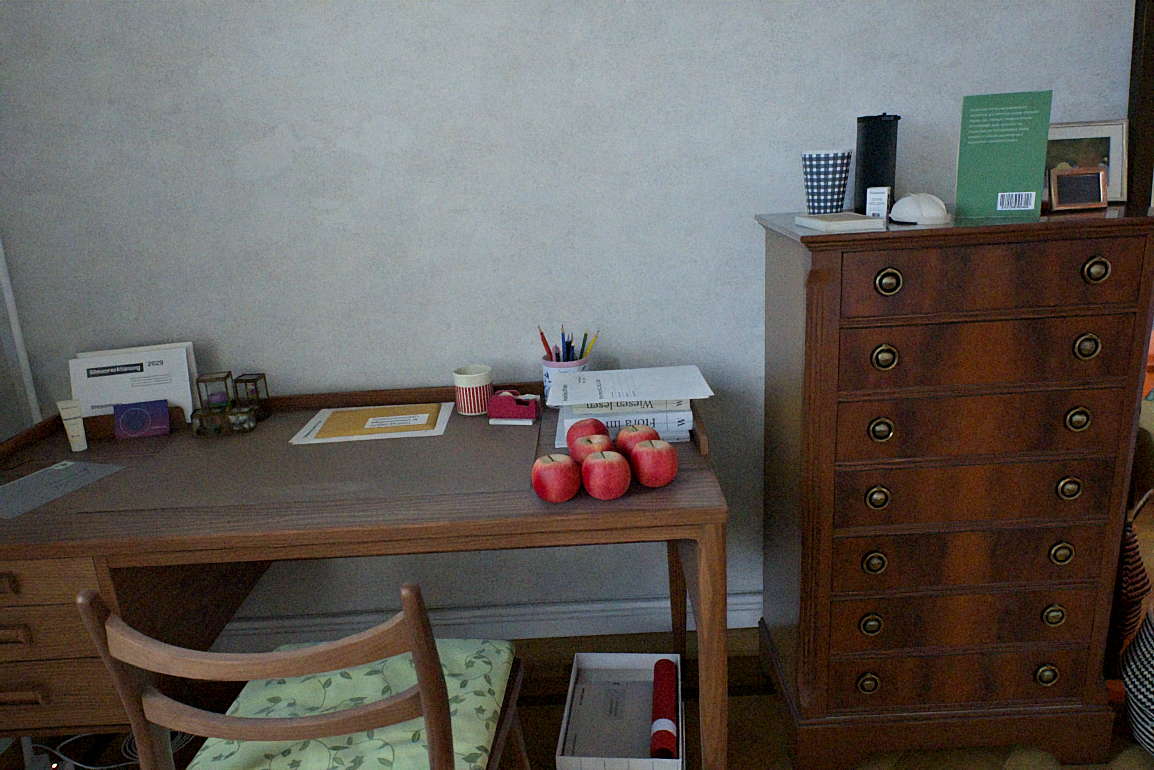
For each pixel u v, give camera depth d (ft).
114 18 5.605
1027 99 4.638
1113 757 5.669
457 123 5.806
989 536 5.156
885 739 5.555
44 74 5.707
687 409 5.122
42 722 4.503
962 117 4.771
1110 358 4.826
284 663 2.994
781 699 6.000
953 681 5.461
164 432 5.732
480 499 4.384
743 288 6.148
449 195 5.948
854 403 4.903
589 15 5.607
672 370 5.529
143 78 5.716
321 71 5.705
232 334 6.240
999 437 4.967
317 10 5.594
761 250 6.067
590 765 4.947
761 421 6.450
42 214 5.981
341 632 6.873
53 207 5.966
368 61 5.687
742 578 6.846
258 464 5.045
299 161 5.878
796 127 5.819
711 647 4.358
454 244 6.049
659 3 5.586
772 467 6.035
